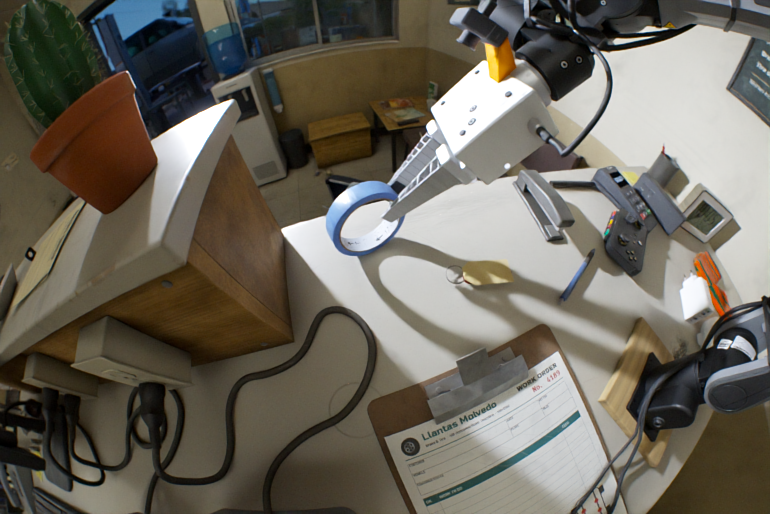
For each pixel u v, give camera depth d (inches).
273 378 8.89
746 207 7.94
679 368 5.55
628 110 19.31
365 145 74.80
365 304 10.80
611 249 11.44
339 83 64.24
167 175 3.88
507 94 5.46
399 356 9.60
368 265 11.87
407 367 9.36
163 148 4.96
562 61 4.58
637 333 9.03
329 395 8.68
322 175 74.15
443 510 6.11
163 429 6.53
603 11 2.46
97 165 2.34
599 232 13.39
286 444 7.46
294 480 6.67
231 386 8.50
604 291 11.02
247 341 8.24
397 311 10.64
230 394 8.03
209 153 4.76
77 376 4.33
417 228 13.11
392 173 73.91
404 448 7.53
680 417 4.49
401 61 63.37
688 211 12.86
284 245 12.55
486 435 7.68
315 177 73.72
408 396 8.64
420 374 9.20
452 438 7.70
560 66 4.71
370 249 12.00
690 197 12.22
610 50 3.57
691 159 13.48
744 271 9.29
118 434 5.65
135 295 3.88
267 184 73.14
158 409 4.98
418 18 50.67
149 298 4.22
